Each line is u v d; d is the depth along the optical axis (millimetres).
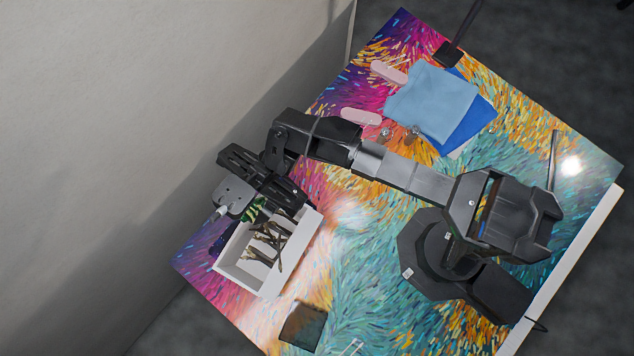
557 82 2016
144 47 620
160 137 823
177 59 703
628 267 1804
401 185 549
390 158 560
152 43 628
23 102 511
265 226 929
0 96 480
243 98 1017
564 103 1989
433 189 546
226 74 872
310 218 851
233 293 926
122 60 600
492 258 949
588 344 1726
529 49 2058
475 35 2075
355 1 1203
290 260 829
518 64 2038
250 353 1709
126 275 1154
